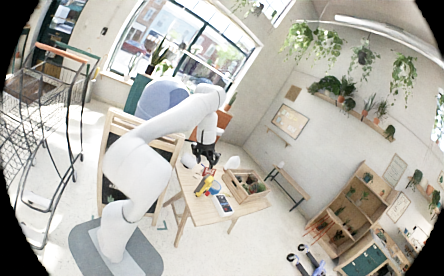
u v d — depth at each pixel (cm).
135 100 161.6
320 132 255.6
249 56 285.2
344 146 207.1
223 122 263.5
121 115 57.2
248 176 115.0
